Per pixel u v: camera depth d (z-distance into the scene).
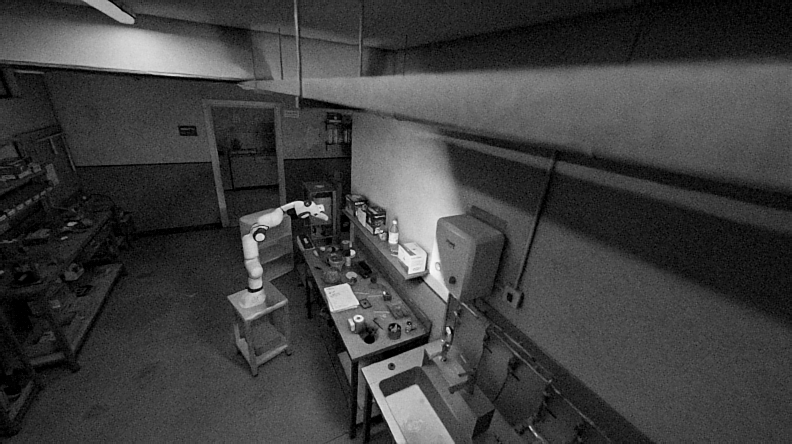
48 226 3.130
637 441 1.014
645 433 0.997
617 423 1.065
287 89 0.909
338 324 2.159
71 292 3.259
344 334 2.074
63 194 3.787
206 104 4.595
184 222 5.097
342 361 2.712
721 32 0.739
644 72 0.135
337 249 3.136
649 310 0.945
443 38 1.566
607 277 1.044
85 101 3.992
